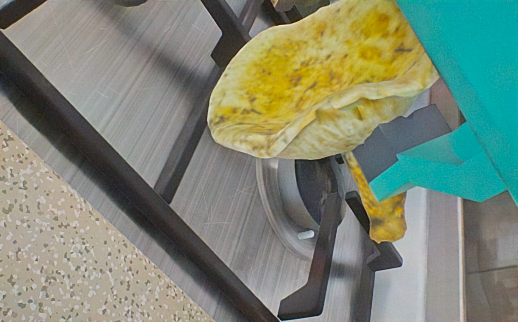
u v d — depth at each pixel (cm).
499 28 7.9
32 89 25.8
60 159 27.1
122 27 33.2
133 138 31.6
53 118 26.8
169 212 30.8
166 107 34.7
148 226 30.8
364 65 13.9
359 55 14.1
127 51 33.0
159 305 28.0
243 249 37.5
